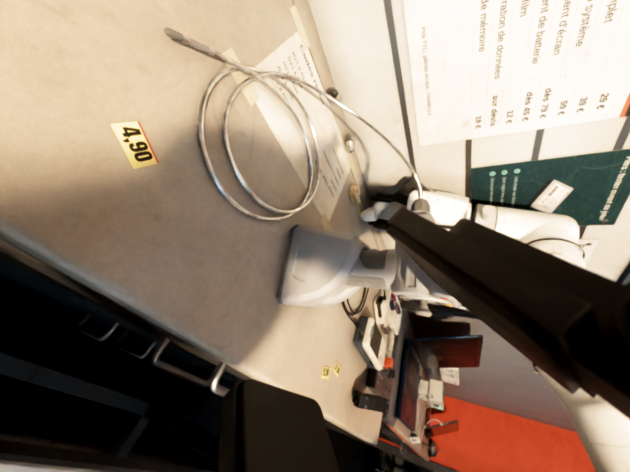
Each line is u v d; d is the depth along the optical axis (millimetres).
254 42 240
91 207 133
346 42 348
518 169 398
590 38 272
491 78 325
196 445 639
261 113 248
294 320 292
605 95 302
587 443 262
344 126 426
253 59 239
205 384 442
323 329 353
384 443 1553
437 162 435
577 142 347
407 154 442
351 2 315
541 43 287
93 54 134
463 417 1519
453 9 289
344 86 392
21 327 677
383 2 306
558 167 377
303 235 277
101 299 281
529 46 292
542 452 1317
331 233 271
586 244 456
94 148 134
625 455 234
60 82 123
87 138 132
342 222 414
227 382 1267
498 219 381
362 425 486
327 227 366
